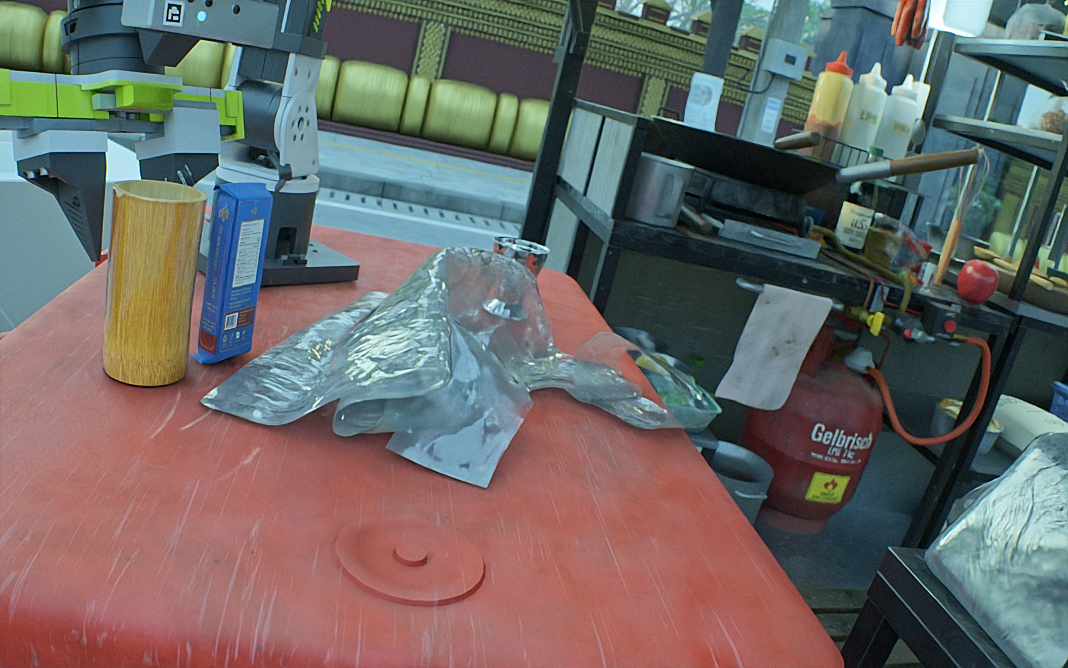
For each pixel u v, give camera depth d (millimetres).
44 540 289
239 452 398
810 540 1676
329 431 446
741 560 416
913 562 500
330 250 750
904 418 1767
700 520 450
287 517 356
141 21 347
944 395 2109
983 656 410
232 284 469
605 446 518
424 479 421
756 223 1638
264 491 371
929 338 1281
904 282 1342
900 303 1368
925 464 1876
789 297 1282
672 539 422
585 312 823
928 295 1373
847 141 1677
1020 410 1711
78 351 455
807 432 1605
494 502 416
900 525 1849
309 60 643
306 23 610
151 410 413
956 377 2095
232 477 374
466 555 360
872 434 1620
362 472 412
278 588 307
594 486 460
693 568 398
